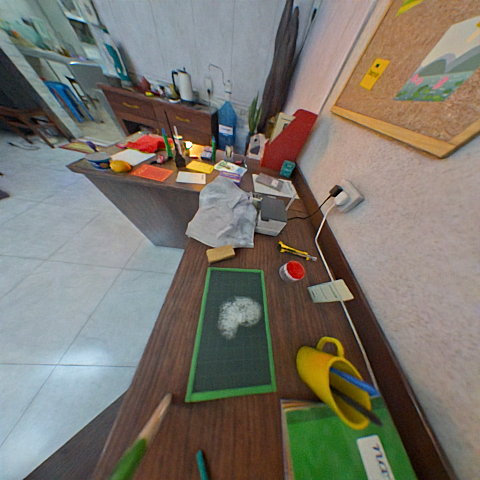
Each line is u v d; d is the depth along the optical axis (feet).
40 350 2.155
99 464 0.542
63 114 5.659
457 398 0.624
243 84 4.378
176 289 1.003
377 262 1.039
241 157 2.866
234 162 2.634
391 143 1.064
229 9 3.306
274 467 0.618
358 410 0.515
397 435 0.710
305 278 1.291
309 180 2.221
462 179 0.701
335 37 2.032
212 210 1.617
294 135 2.255
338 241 1.442
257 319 0.969
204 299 0.973
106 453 0.559
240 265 1.237
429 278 0.763
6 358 2.041
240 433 0.658
